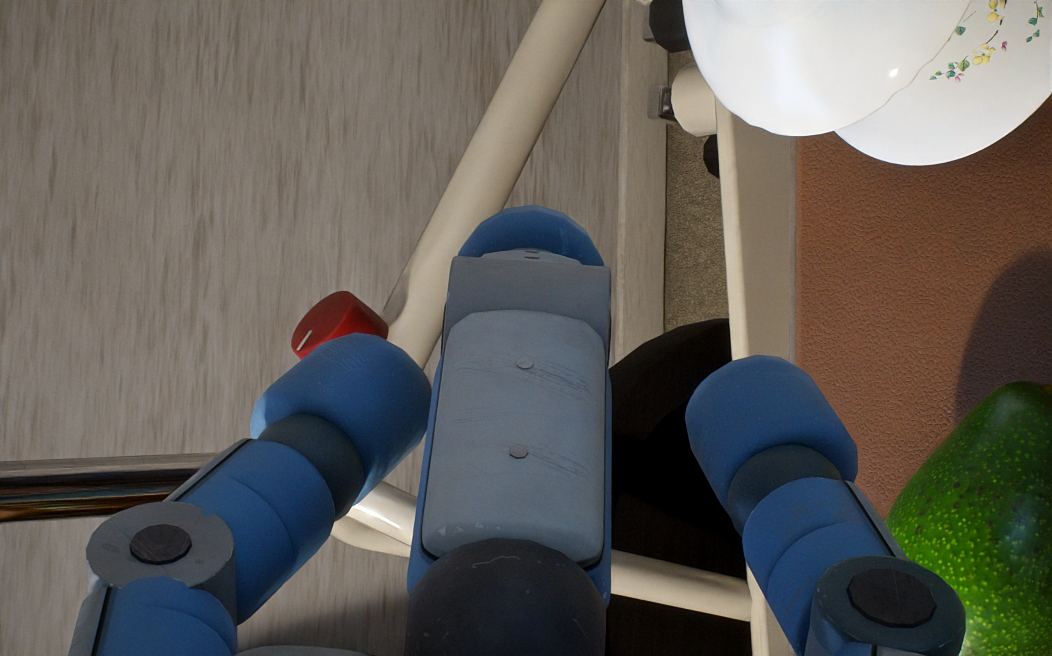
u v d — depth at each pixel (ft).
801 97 1.526
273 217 4.633
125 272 4.356
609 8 5.457
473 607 0.596
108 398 4.297
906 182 1.759
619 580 3.344
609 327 0.737
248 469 0.891
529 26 3.501
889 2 1.450
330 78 4.787
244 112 4.610
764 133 3.574
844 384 1.792
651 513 3.612
